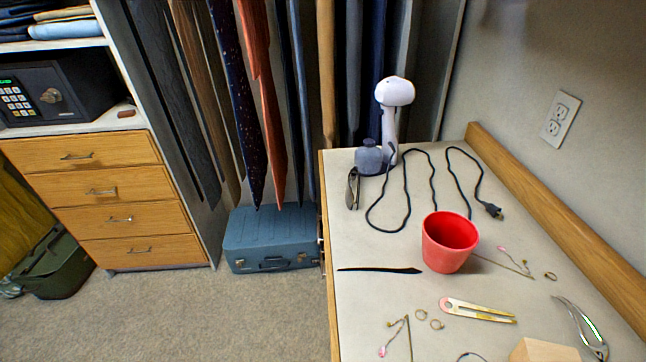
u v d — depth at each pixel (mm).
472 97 1013
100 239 1523
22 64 1054
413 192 822
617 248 546
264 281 1659
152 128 1172
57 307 1604
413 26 1362
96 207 1387
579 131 608
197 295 1613
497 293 567
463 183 841
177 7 884
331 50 895
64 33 992
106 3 957
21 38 1020
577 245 597
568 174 642
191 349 1385
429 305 556
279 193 1293
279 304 1542
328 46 885
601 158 564
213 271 1735
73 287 1643
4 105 1143
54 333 1487
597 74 561
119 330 1479
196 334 1440
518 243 660
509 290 570
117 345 1420
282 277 1673
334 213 773
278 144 1311
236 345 1387
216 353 1364
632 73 499
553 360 410
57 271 1540
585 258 581
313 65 1449
